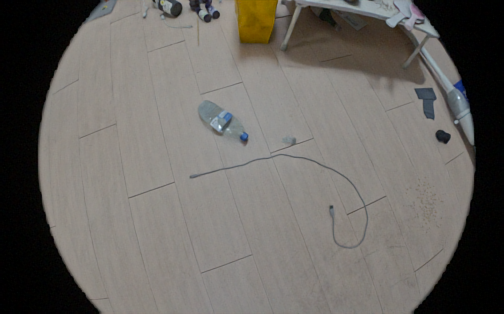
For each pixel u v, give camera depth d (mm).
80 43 834
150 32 850
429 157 744
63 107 736
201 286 595
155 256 611
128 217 639
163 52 820
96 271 583
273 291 600
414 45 911
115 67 794
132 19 874
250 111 760
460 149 764
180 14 885
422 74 859
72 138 702
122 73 786
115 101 750
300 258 630
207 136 726
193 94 769
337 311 587
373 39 896
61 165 671
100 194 653
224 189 679
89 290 560
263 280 608
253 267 618
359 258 635
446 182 719
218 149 715
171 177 682
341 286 610
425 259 636
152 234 629
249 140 729
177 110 749
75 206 636
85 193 650
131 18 876
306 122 758
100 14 871
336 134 750
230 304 584
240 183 686
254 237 642
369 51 872
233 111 757
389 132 764
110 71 788
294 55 840
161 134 721
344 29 901
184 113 747
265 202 673
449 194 706
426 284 610
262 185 688
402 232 662
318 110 773
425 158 742
